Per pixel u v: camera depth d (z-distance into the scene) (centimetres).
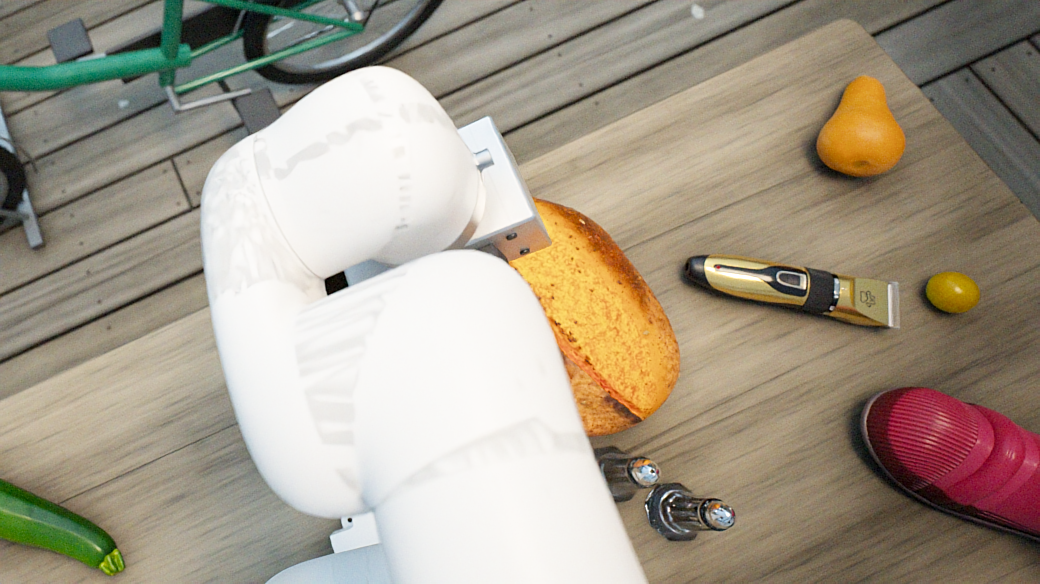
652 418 73.8
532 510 23.6
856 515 68.7
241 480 76.7
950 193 77.7
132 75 151.2
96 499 77.9
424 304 27.7
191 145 187.6
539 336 27.5
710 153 82.4
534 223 40.7
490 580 22.9
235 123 187.9
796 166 80.7
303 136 33.1
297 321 30.6
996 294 73.7
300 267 34.5
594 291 68.0
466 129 42.5
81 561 73.2
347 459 27.5
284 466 28.6
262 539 74.5
